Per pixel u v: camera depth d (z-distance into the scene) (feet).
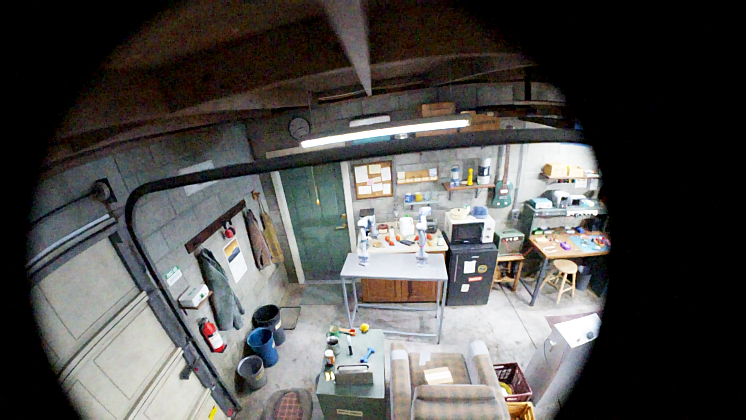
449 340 8.895
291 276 13.584
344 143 9.638
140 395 4.801
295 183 11.098
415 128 5.510
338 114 9.207
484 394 4.525
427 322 9.837
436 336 8.686
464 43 1.804
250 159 10.366
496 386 5.288
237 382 8.484
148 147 5.538
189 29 1.524
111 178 4.628
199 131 7.333
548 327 8.291
